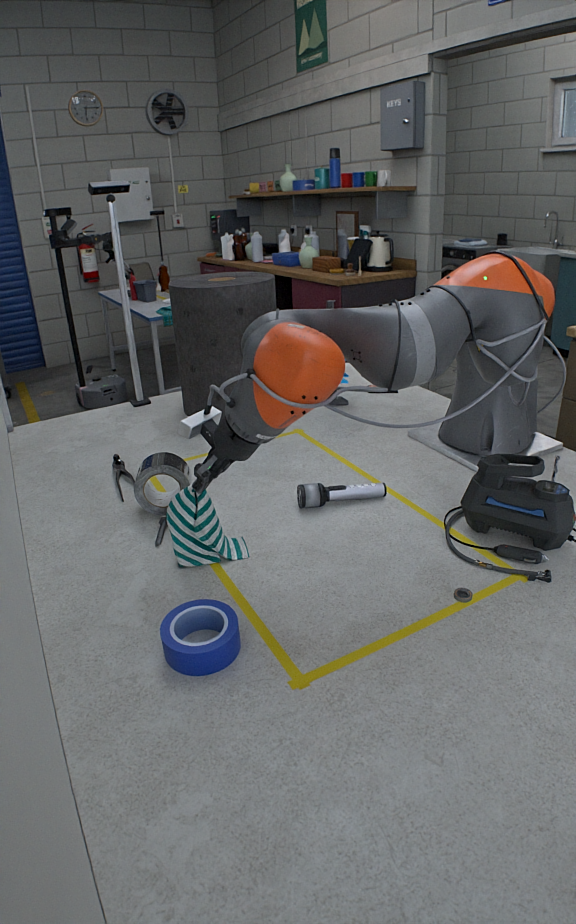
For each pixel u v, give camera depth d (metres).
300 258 3.702
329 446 1.477
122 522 1.178
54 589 0.979
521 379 0.907
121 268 1.663
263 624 0.880
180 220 5.265
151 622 0.894
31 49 4.117
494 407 1.323
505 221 5.507
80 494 1.300
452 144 5.792
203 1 4.614
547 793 0.592
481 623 0.855
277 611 0.907
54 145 4.504
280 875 0.533
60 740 0.684
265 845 0.563
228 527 1.143
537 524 0.980
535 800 0.586
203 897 0.514
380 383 0.867
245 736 0.693
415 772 0.633
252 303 1.529
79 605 0.938
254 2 4.090
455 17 2.604
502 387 1.305
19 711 0.443
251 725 0.708
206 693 0.759
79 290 5.080
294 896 0.513
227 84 4.822
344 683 0.765
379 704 0.728
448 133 5.792
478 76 5.227
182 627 0.850
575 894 0.488
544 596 0.900
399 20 2.925
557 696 0.716
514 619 0.857
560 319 4.615
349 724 0.702
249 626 0.878
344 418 1.650
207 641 0.789
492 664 0.777
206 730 0.703
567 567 0.965
